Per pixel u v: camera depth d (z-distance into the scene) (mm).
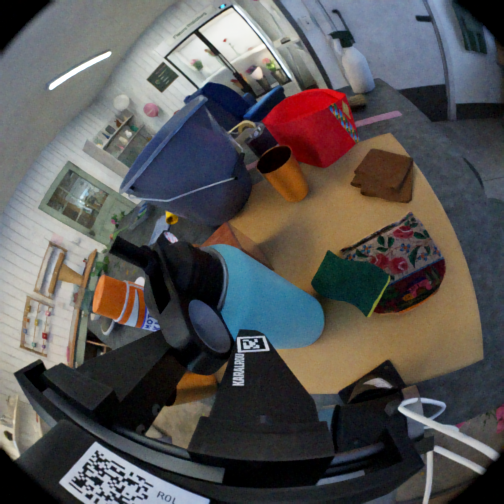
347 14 495
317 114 309
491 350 101
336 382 234
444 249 211
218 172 400
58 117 1423
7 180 906
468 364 122
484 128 642
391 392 118
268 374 68
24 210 1408
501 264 130
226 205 469
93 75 1438
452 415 98
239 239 336
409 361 187
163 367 76
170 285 106
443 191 234
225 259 143
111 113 2723
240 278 135
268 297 151
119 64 1833
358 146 384
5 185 899
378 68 821
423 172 269
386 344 219
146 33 1432
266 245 423
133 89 2406
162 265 120
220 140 383
